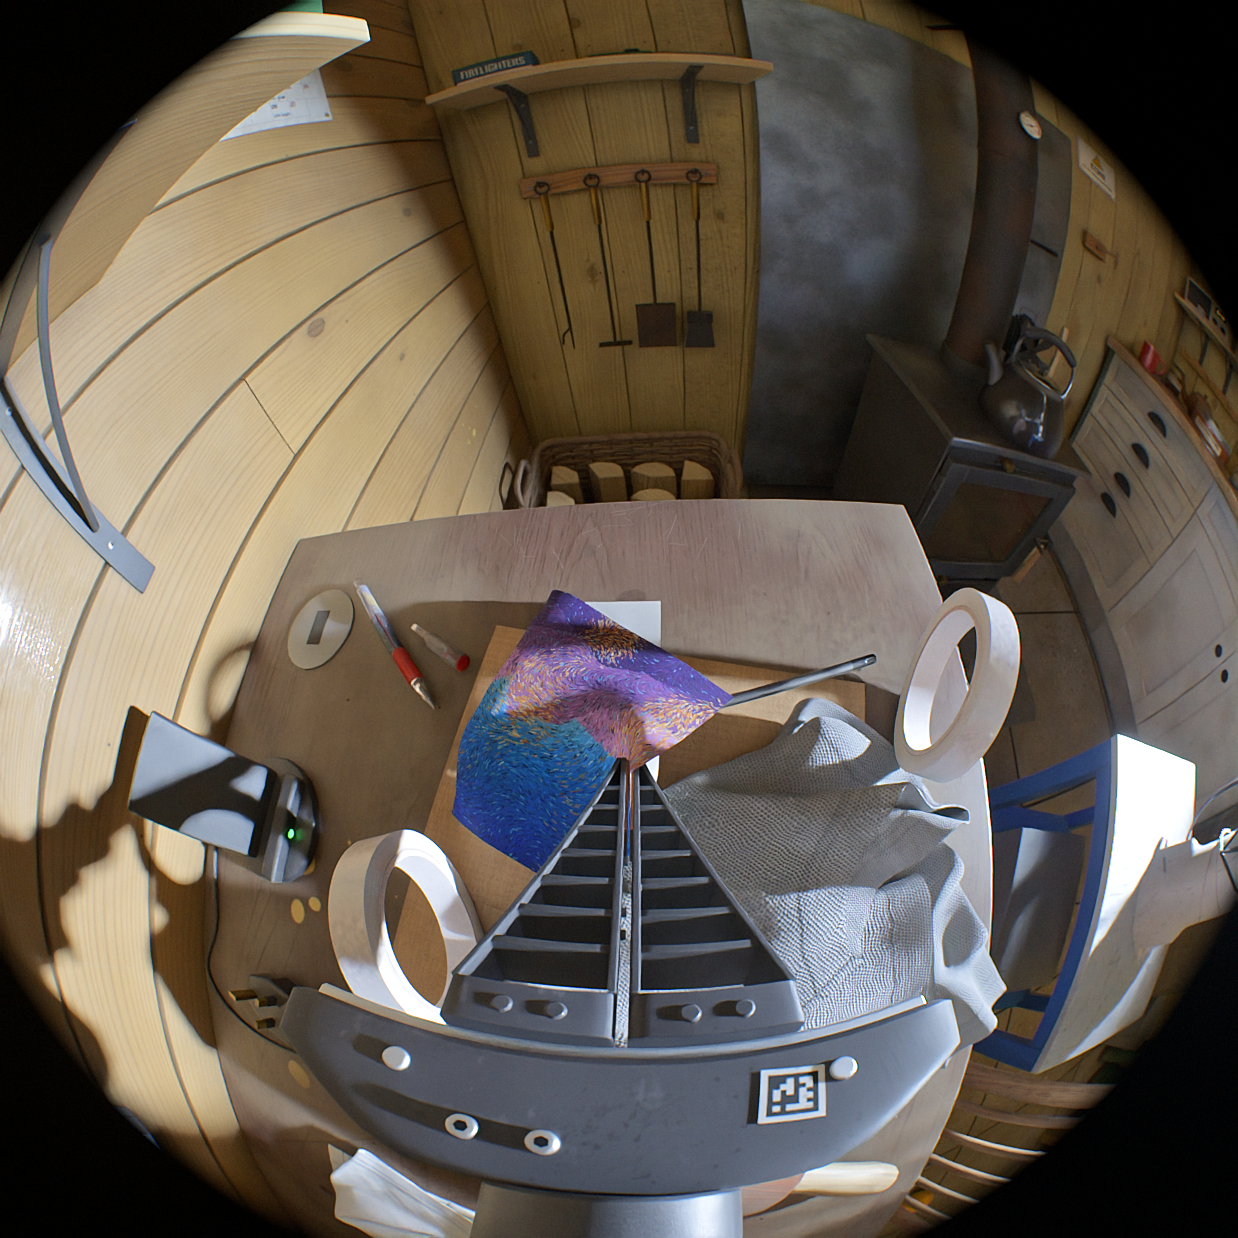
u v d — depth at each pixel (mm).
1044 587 981
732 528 305
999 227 269
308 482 383
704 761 223
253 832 209
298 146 168
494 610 295
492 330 868
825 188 477
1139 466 469
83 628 132
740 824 171
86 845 96
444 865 188
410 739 254
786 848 167
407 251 478
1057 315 478
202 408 224
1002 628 136
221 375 234
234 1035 126
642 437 1062
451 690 268
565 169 535
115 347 109
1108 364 460
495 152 484
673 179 537
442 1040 52
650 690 208
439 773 241
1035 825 506
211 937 172
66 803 90
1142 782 199
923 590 259
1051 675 837
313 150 193
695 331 838
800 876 163
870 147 344
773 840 168
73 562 120
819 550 287
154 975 102
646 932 97
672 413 1111
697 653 260
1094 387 585
